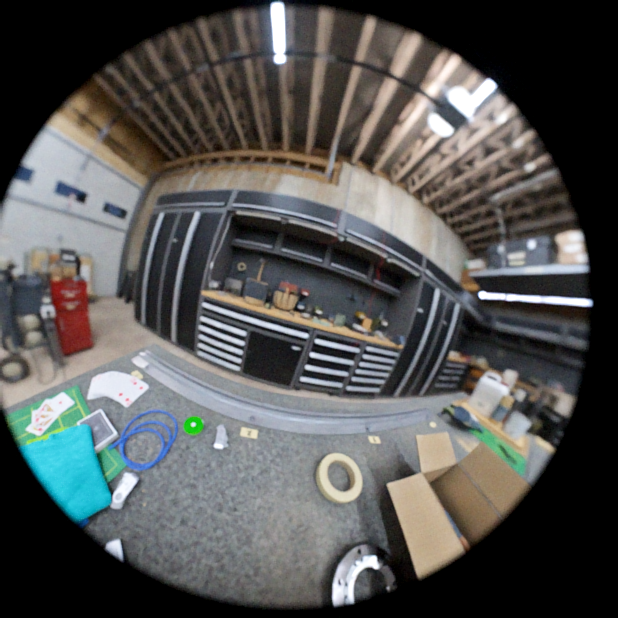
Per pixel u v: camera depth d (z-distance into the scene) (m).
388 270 1.449
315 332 1.245
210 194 1.084
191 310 1.260
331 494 0.100
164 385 0.254
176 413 0.200
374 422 0.311
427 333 1.187
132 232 1.694
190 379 0.325
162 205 1.093
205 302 1.243
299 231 1.348
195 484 0.081
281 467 0.162
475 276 0.932
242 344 1.257
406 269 1.210
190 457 0.124
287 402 0.378
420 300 1.166
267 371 1.317
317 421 0.305
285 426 0.277
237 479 0.118
